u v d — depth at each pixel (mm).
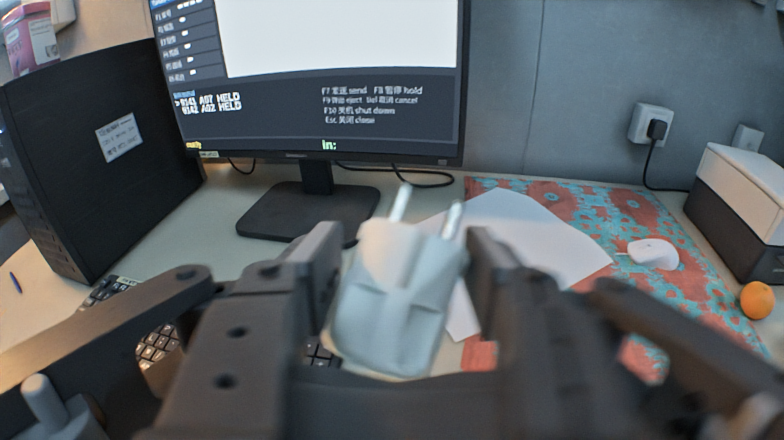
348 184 657
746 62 431
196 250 480
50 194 305
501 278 73
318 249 80
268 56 412
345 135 464
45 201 296
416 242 88
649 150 564
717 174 428
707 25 424
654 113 530
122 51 400
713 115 522
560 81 572
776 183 313
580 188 623
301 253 77
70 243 343
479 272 85
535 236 488
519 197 588
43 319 316
